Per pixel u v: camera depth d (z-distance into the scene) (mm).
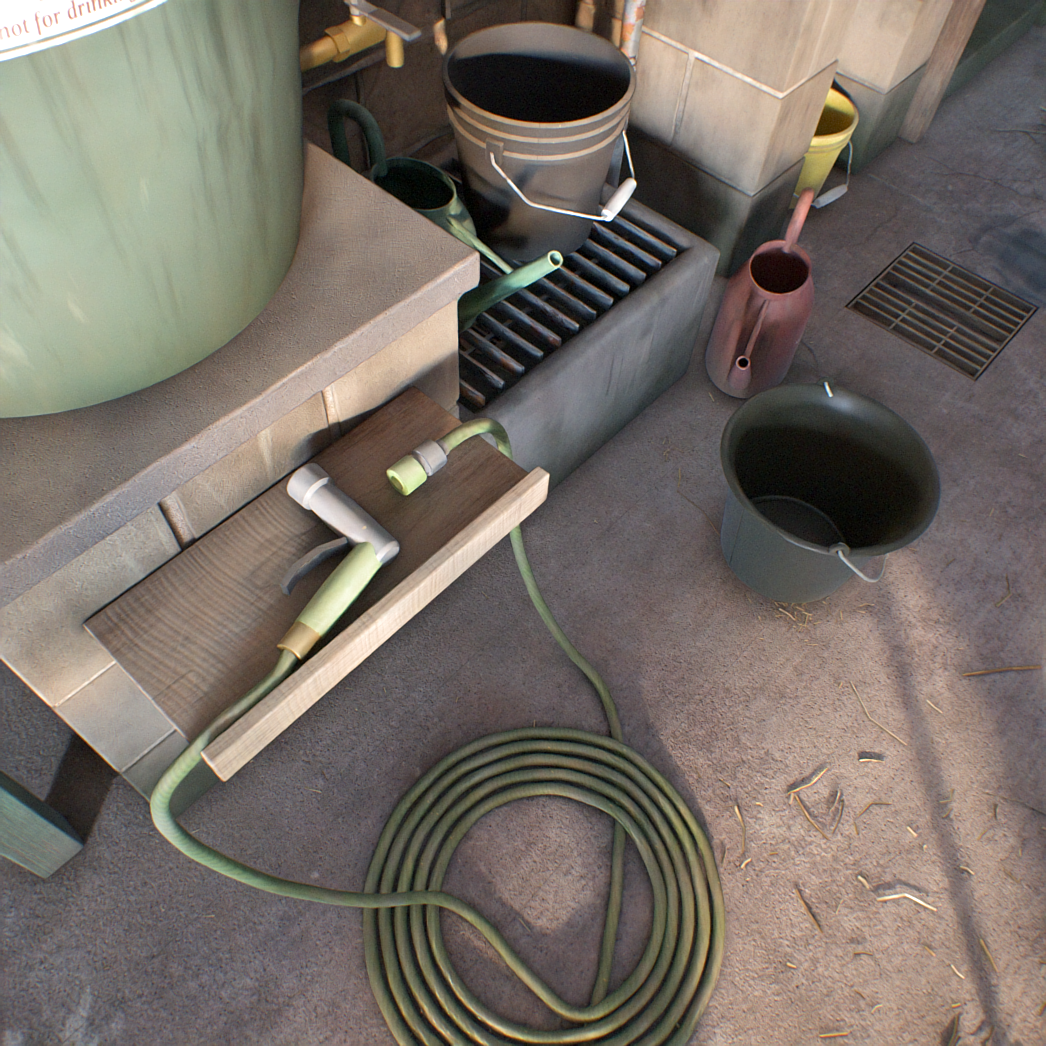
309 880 1172
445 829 1204
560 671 1356
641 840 1194
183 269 700
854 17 1888
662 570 1467
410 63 1530
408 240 923
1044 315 1862
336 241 917
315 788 1240
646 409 1664
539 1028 1088
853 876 1206
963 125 2253
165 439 762
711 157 1723
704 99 1655
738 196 1733
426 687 1332
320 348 830
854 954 1151
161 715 1026
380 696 1320
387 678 1337
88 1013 1075
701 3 1544
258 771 1249
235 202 705
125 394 774
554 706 1324
